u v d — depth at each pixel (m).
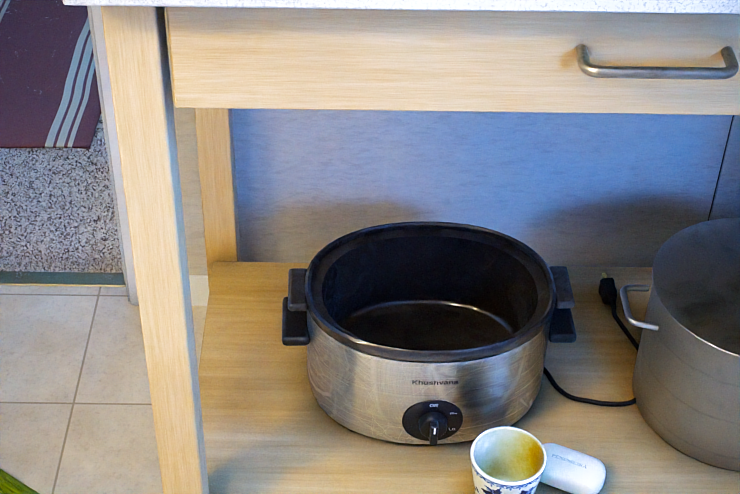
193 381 1.356
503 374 1.531
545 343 1.575
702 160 1.849
